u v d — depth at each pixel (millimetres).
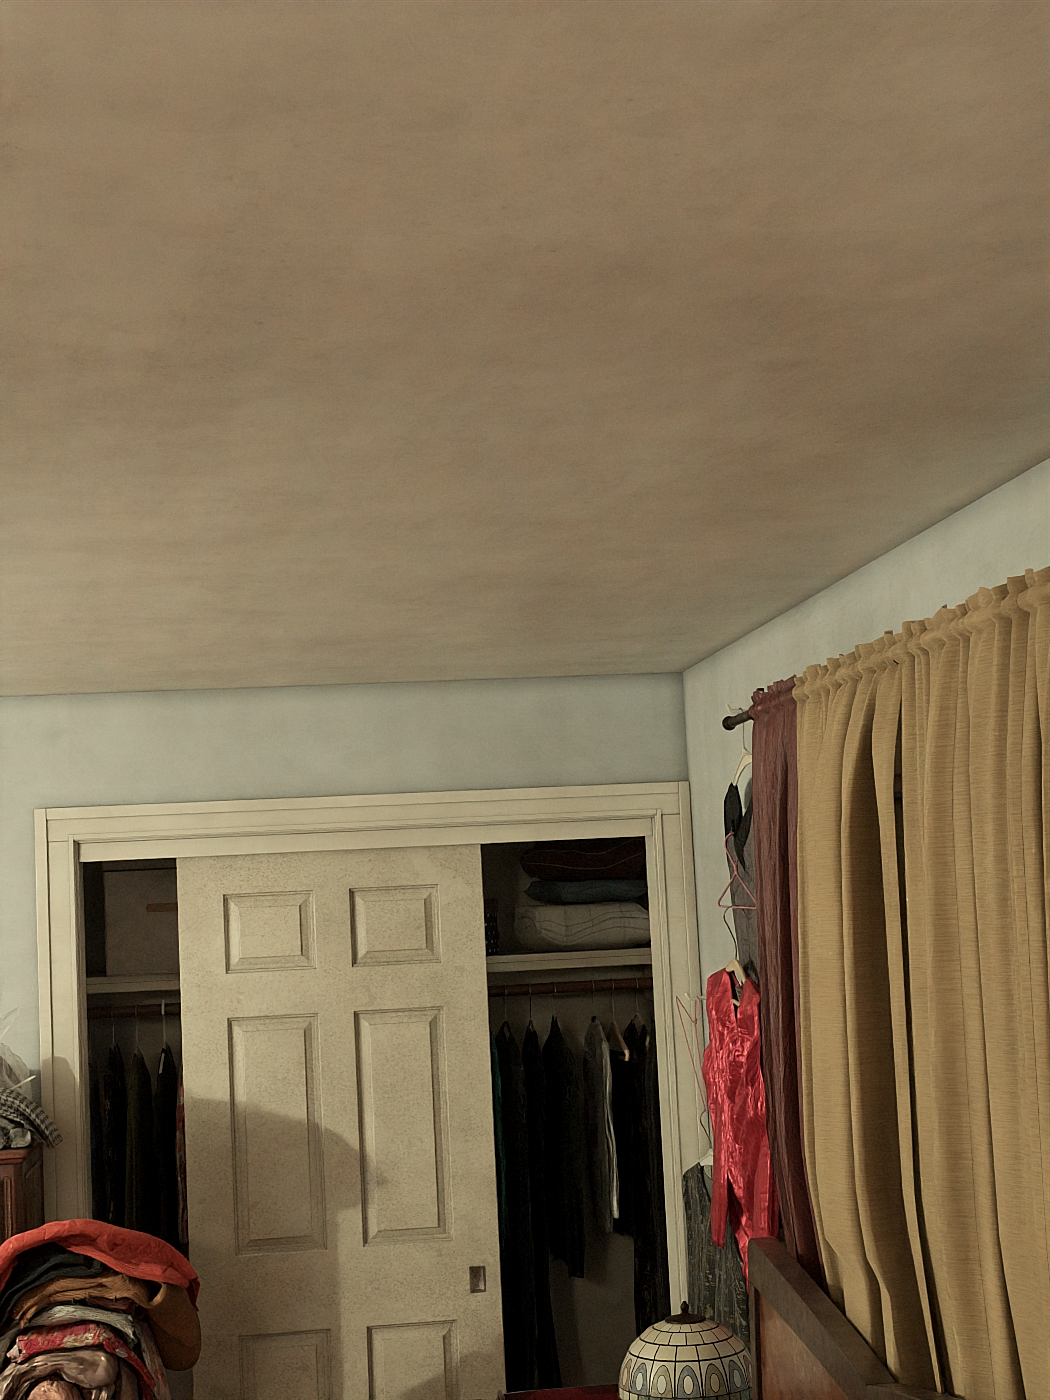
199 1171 5210
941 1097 2965
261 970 5287
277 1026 5279
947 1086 2962
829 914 3499
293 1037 5275
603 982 5812
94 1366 4153
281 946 5296
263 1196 5224
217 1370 5164
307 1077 5273
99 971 5954
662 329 2114
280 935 5299
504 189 1673
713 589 3978
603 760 5427
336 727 5351
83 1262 4228
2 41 1345
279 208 1692
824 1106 3483
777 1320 3824
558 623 4365
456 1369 5243
